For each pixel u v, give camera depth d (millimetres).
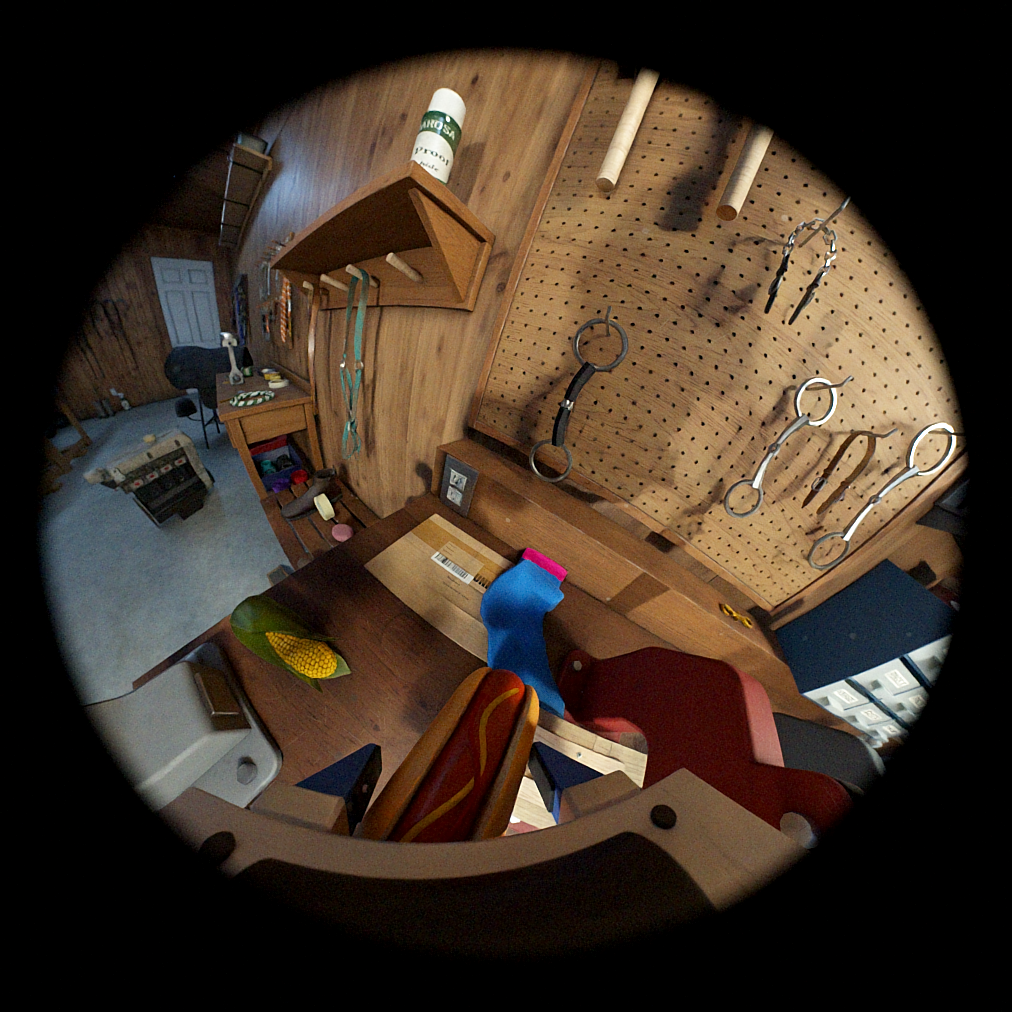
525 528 358
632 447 279
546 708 160
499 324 277
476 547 365
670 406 226
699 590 282
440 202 125
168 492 556
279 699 113
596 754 122
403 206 130
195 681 59
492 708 69
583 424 301
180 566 529
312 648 138
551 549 351
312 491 721
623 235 139
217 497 921
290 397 667
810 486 147
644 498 302
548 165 114
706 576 307
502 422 367
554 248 184
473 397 393
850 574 130
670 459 256
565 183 119
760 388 150
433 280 280
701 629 261
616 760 118
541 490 363
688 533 300
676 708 93
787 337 103
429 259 259
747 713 52
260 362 1251
